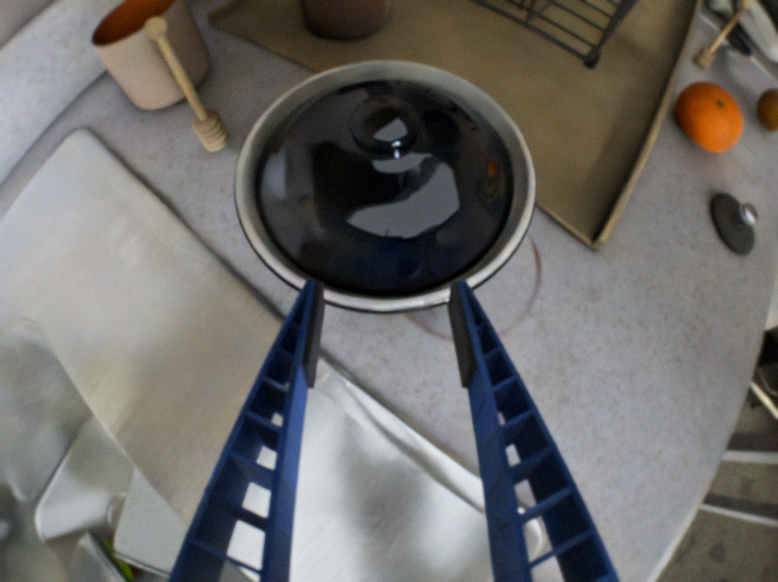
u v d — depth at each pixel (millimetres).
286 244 150
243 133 244
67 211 224
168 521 286
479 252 150
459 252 147
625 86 262
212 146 236
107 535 304
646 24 299
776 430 994
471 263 150
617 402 195
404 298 142
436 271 146
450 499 178
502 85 253
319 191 139
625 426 191
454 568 167
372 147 132
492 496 71
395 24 273
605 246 222
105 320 202
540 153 235
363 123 130
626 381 198
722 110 213
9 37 169
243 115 249
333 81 180
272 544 54
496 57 263
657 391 196
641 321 209
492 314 210
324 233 142
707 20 335
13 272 210
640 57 277
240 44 274
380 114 129
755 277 219
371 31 265
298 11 280
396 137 130
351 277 145
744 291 215
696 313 210
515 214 159
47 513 302
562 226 226
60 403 290
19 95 206
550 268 218
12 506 261
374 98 134
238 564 50
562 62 265
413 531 173
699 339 205
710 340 205
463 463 184
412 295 148
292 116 164
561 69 262
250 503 176
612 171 234
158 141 244
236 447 71
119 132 249
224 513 65
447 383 199
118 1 230
